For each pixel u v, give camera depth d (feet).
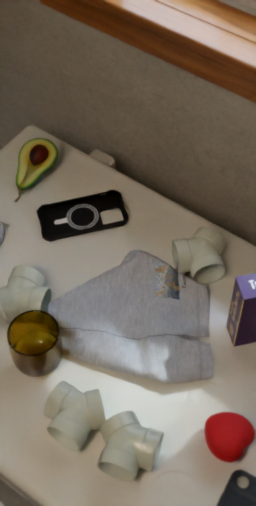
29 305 3.708
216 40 3.539
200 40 3.540
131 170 4.901
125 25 3.930
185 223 4.215
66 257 4.081
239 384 3.609
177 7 3.697
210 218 4.713
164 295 3.900
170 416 3.516
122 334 3.759
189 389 3.598
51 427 3.408
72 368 3.674
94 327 3.744
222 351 3.719
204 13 3.666
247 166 4.160
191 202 4.724
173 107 4.212
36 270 3.828
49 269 4.034
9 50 4.841
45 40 4.531
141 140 4.610
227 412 3.397
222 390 3.591
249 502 3.240
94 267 4.039
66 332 3.742
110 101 4.539
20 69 4.911
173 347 3.681
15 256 4.090
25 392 3.599
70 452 3.416
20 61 4.848
